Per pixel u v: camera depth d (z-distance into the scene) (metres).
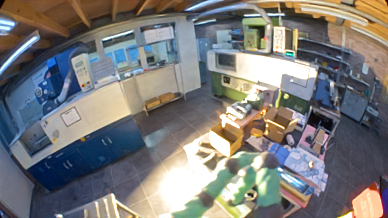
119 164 2.111
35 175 0.935
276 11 2.611
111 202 0.801
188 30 3.635
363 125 1.544
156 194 1.605
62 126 1.284
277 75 2.031
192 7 2.382
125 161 2.176
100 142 1.829
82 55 1.301
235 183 0.933
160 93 3.990
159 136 2.732
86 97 1.442
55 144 1.239
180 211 0.383
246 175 0.480
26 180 0.896
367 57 1.020
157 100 3.522
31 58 1.047
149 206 1.436
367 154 0.913
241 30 4.719
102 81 1.571
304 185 0.601
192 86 4.632
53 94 1.189
